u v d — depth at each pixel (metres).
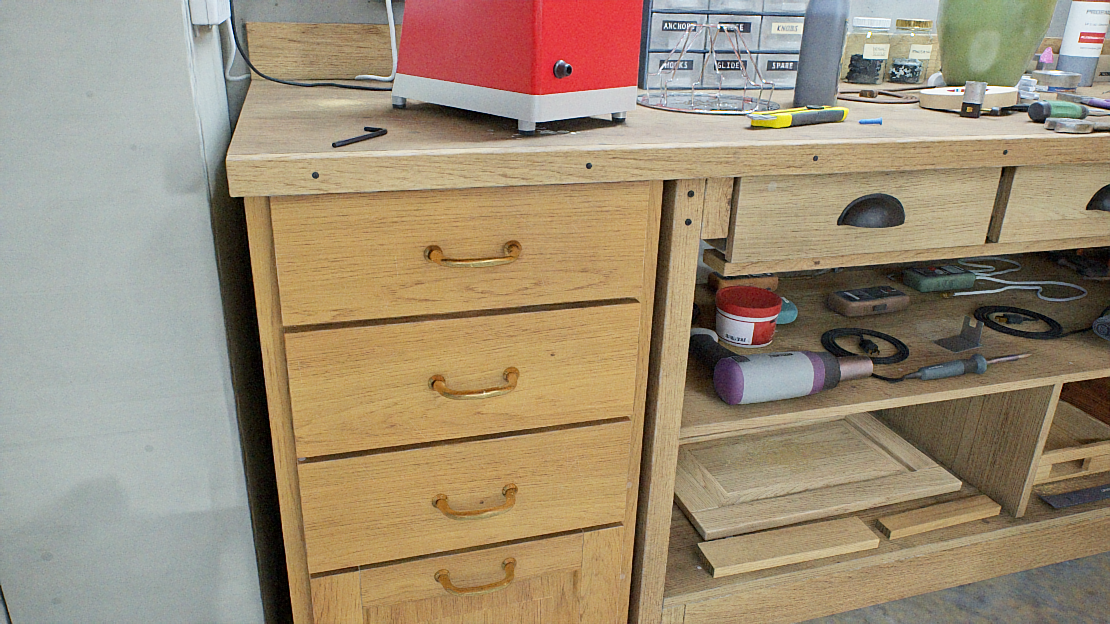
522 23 0.861
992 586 1.565
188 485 1.104
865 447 1.586
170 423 1.064
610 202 0.929
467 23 0.921
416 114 1.026
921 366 1.315
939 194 1.064
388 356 0.917
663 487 1.121
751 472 1.492
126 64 0.898
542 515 1.066
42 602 1.103
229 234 1.172
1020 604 1.520
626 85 0.976
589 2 0.892
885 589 1.348
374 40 1.338
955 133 1.026
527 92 0.882
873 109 1.214
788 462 1.527
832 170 0.953
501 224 0.900
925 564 1.355
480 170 0.826
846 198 1.022
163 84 0.916
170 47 0.905
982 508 1.406
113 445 1.052
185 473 1.096
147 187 0.951
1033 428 1.364
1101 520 1.461
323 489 0.955
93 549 1.097
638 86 1.363
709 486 1.455
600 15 0.910
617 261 0.960
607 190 0.923
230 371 1.063
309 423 0.919
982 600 1.528
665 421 1.079
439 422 0.969
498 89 0.913
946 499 1.461
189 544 1.137
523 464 1.027
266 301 0.872
